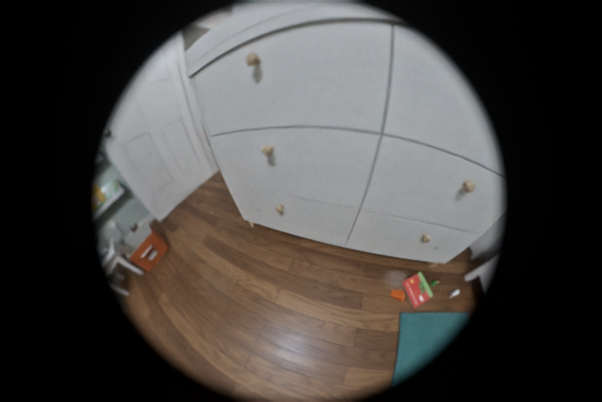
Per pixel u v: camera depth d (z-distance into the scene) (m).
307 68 0.201
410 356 0.212
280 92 0.254
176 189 1.029
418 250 0.424
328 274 0.575
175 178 0.998
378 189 0.336
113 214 0.502
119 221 0.559
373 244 0.500
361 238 0.501
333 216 0.474
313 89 0.230
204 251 0.687
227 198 1.090
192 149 1.126
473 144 0.139
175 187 1.014
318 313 0.442
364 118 0.236
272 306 0.473
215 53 0.193
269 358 0.300
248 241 0.747
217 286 0.529
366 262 0.596
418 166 0.247
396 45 0.109
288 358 0.302
